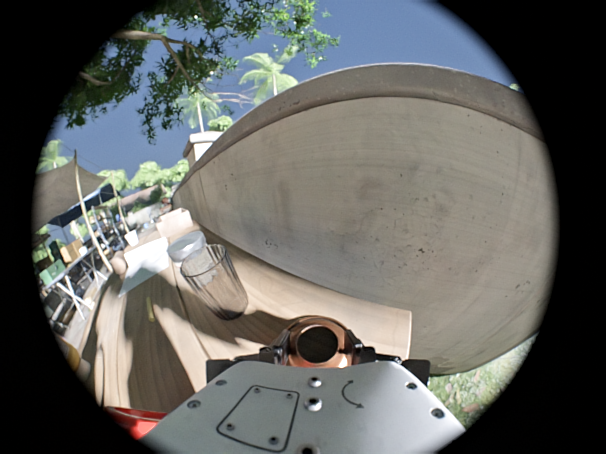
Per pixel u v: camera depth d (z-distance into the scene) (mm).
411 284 180
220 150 352
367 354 53
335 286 306
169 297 159
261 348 72
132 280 168
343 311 146
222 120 11653
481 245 66
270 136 240
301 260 342
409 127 101
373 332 107
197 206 820
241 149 307
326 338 115
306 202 260
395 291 207
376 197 177
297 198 268
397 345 79
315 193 239
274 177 281
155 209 5537
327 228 255
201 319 134
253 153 288
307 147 208
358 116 137
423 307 168
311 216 266
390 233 182
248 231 451
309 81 127
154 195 6158
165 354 62
